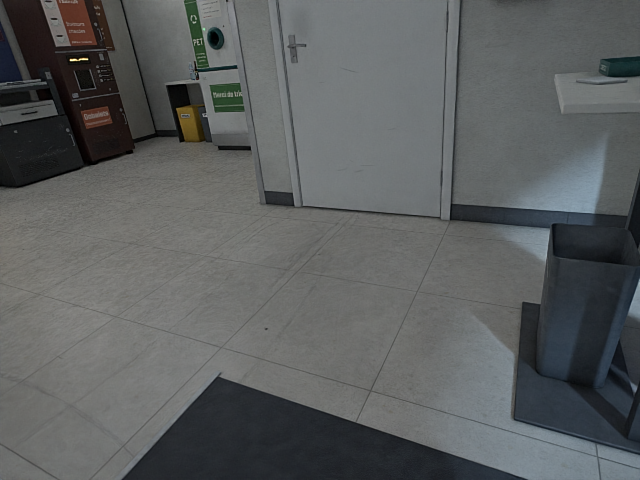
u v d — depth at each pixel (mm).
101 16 5317
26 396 1400
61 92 4513
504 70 1957
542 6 1791
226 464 1086
